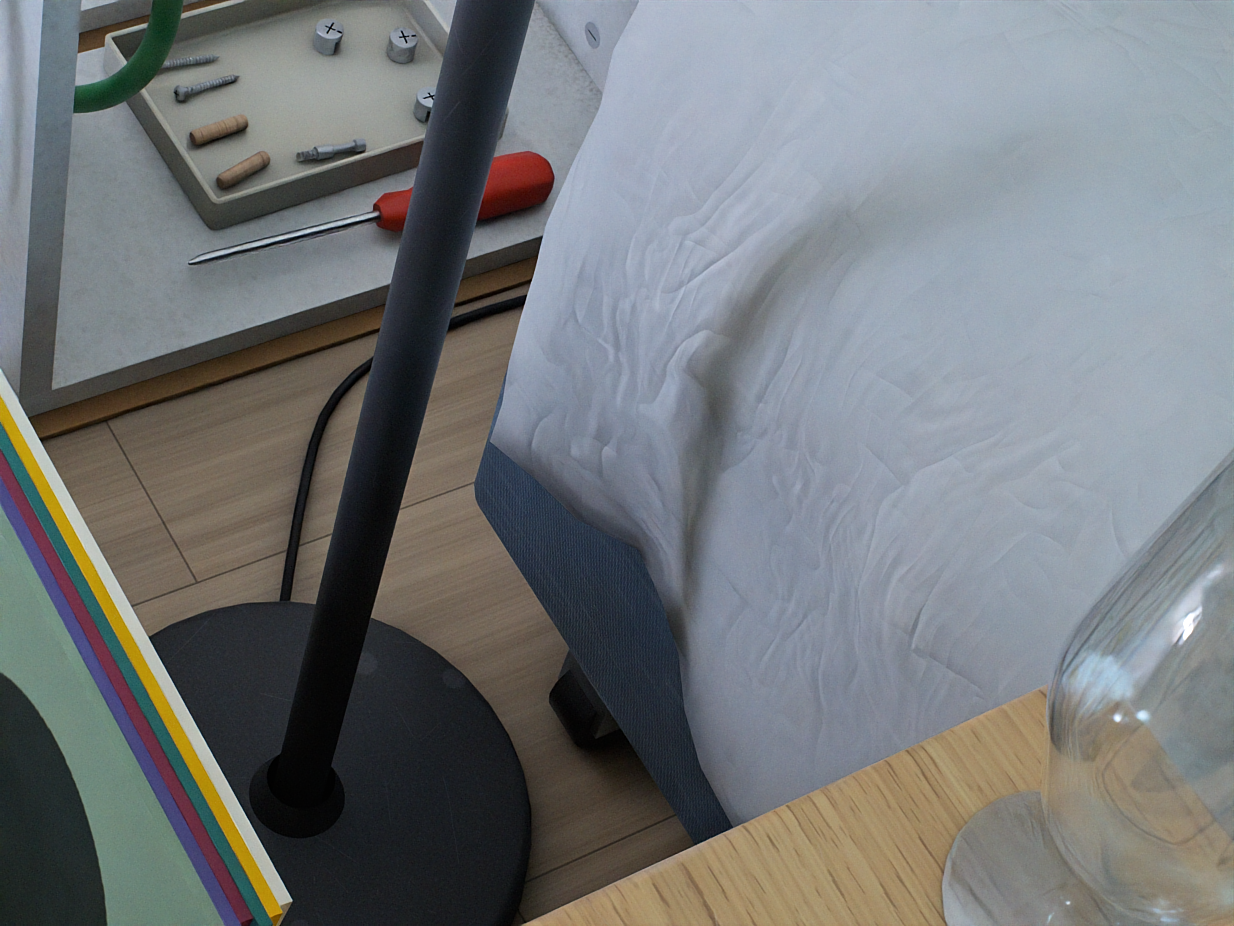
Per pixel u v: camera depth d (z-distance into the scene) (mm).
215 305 1224
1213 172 756
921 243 773
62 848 779
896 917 633
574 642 1101
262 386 1227
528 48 1373
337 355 1248
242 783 1064
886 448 787
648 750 1074
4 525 772
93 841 760
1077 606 738
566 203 899
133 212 1246
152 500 1175
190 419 1206
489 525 1208
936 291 769
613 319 900
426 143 753
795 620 866
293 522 1174
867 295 782
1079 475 736
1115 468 730
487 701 1123
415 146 1288
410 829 1071
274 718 1087
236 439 1205
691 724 947
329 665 967
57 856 783
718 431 863
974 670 766
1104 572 730
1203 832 669
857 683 833
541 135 1337
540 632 1179
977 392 764
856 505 803
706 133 829
